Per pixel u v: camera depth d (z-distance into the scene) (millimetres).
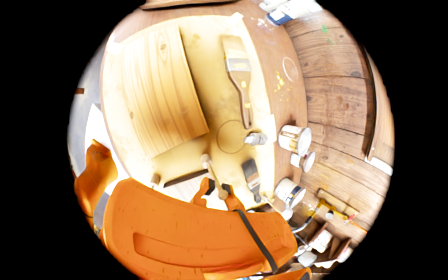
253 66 178
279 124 255
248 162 236
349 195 166
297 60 229
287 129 241
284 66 212
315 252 247
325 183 308
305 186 442
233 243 52
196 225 53
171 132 138
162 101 119
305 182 438
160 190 167
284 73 218
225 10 94
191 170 187
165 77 109
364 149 112
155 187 137
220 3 74
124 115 104
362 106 91
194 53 126
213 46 133
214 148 195
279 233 76
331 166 271
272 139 257
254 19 128
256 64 179
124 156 118
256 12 115
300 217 515
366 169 98
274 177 317
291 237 69
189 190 177
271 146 263
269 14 111
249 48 160
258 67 183
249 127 199
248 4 91
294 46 210
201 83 151
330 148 265
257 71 185
